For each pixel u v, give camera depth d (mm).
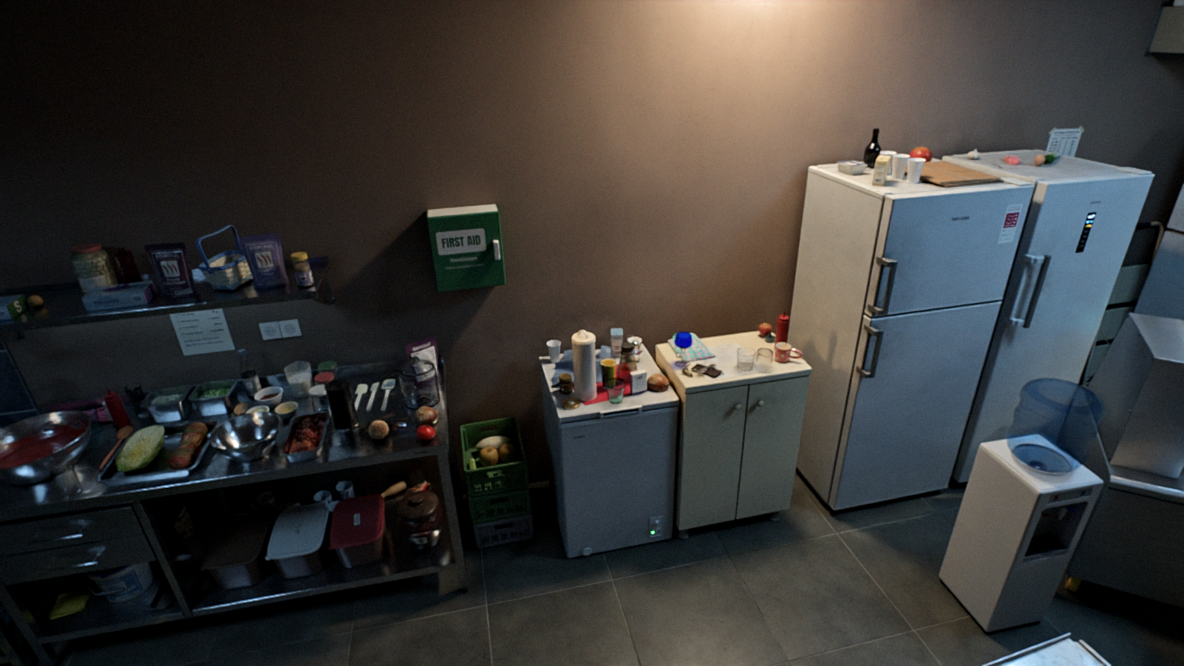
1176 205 3526
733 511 3175
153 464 2472
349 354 3046
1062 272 2933
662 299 3303
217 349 2888
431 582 3008
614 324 3304
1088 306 3070
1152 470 2500
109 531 2395
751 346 3082
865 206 2720
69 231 2540
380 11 2453
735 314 3446
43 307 2456
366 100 2580
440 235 2754
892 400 3031
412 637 2736
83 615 2633
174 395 2775
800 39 2868
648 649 2653
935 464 3309
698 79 2845
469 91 2653
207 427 2676
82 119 2383
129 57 2332
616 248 3118
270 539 2793
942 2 2940
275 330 2904
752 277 3367
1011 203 2680
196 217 2627
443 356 3131
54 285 2611
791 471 3144
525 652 2657
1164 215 3842
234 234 2612
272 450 2538
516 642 2701
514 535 3272
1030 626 2687
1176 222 3537
